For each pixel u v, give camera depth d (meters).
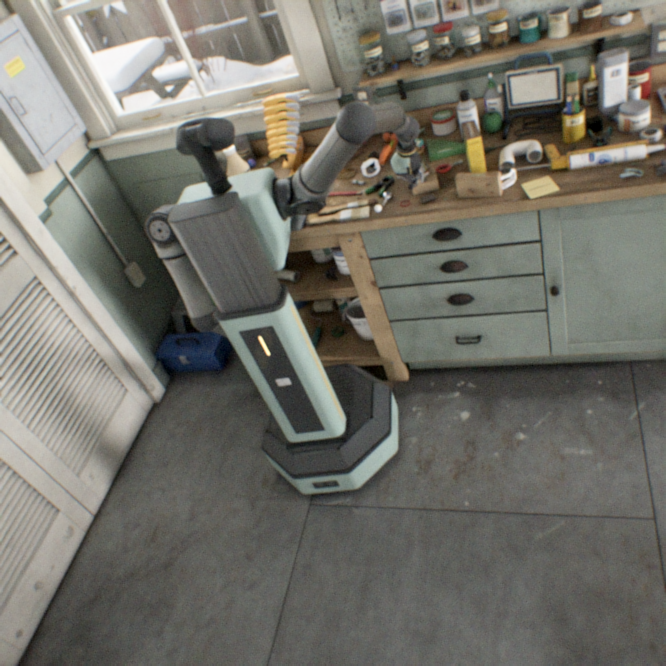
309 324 2.963
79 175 2.815
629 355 2.447
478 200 1.990
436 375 2.710
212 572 2.330
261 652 2.058
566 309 2.263
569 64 2.211
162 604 2.295
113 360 2.855
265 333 1.911
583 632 1.822
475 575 2.034
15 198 2.366
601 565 1.942
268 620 2.131
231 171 2.424
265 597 2.195
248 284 1.799
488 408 2.501
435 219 2.031
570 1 2.047
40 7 2.474
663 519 1.988
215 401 3.005
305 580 2.197
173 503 2.625
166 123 2.736
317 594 2.146
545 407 2.425
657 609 1.809
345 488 2.341
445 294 2.324
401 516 2.268
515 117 2.309
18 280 2.383
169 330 3.361
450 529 2.175
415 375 2.746
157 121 2.780
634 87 2.058
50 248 2.514
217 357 3.110
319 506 2.402
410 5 2.179
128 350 2.924
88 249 2.841
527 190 1.944
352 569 2.175
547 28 2.141
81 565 2.532
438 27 2.138
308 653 2.011
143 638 2.219
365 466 2.313
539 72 2.068
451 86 2.355
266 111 2.414
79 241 2.791
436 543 2.153
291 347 1.950
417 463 2.412
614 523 2.024
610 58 1.935
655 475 2.099
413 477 2.372
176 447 2.858
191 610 2.243
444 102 2.406
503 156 2.051
